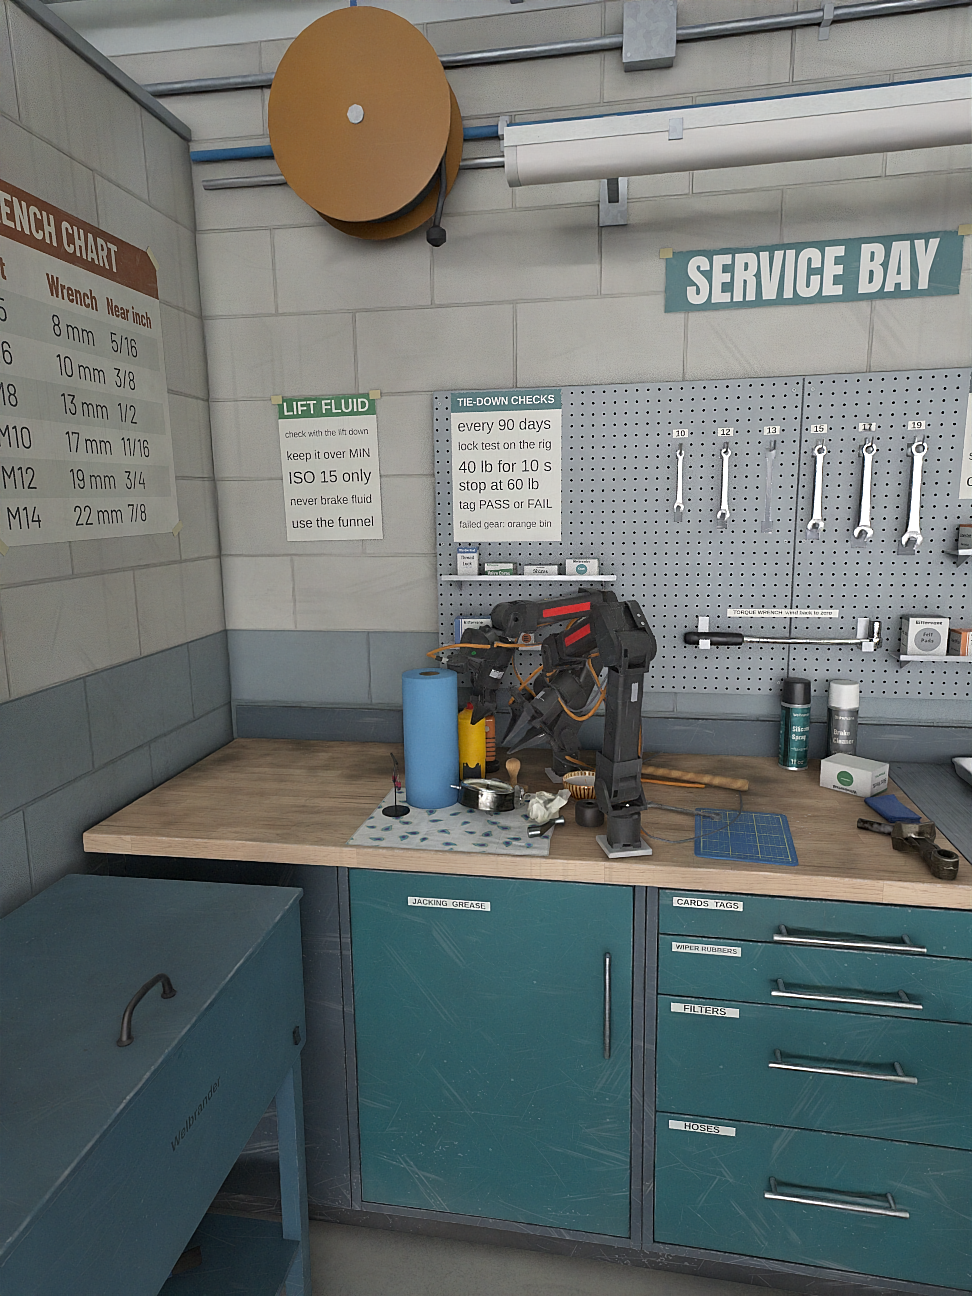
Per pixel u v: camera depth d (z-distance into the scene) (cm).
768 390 190.0
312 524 216.4
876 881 140.0
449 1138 167.6
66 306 161.8
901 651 192.8
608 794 150.7
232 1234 154.9
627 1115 159.9
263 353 211.1
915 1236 154.1
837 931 146.6
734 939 150.6
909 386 185.0
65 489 161.7
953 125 140.2
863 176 181.9
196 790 188.0
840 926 146.4
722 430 193.1
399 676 220.1
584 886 153.3
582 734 212.3
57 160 159.6
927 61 176.5
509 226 195.8
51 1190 83.9
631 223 191.2
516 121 191.7
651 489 198.2
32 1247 81.9
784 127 143.9
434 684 168.8
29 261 152.1
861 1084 150.8
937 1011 146.1
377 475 211.2
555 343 198.6
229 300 210.3
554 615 182.2
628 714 147.2
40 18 154.2
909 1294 161.7
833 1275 158.2
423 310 202.5
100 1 210.8
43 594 156.2
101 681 173.5
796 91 181.3
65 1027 109.0
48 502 157.1
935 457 186.6
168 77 203.3
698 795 179.8
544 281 196.6
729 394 191.5
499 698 216.5
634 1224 163.7
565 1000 157.9
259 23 205.2
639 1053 157.2
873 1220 154.9
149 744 191.2
